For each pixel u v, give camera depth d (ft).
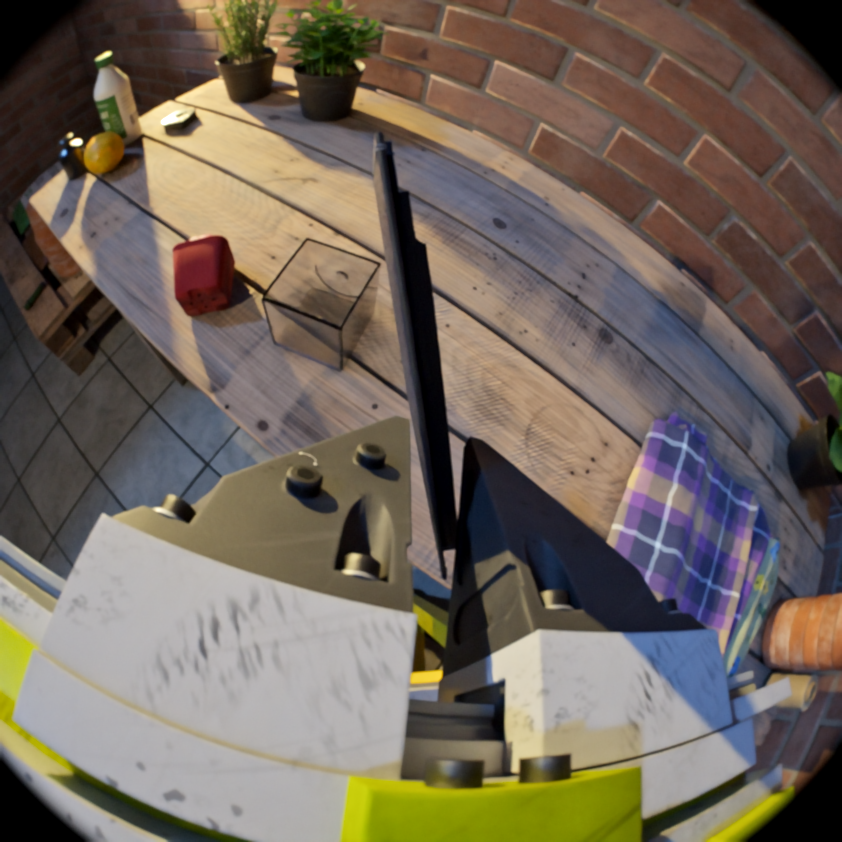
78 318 3.403
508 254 1.519
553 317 1.438
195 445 3.605
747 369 1.616
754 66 0.670
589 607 0.176
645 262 1.710
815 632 0.813
